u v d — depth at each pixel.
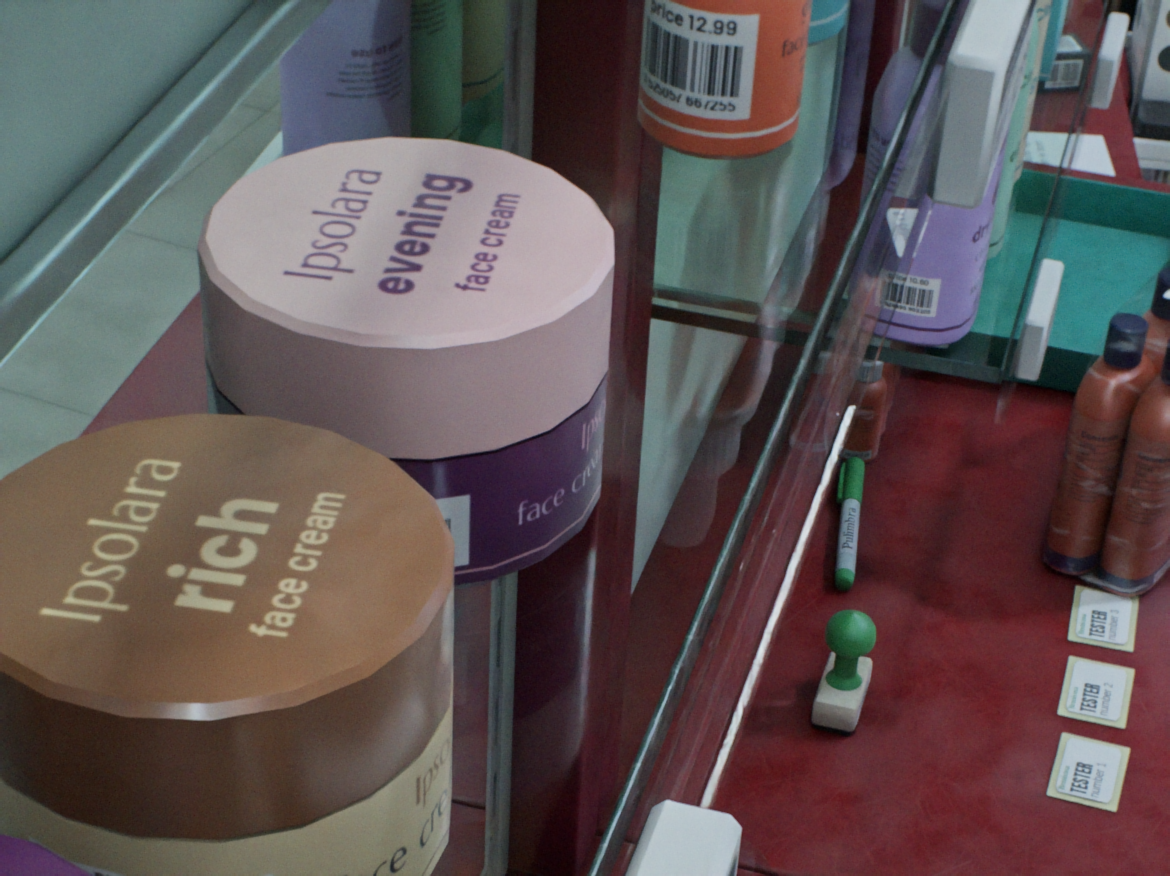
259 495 0.280
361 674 0.257
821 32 0.482
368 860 0.274
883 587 1.511
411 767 0.273
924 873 1.311
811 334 0.398
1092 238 1.869
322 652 0.258
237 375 0.323
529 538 0.336
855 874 1.308
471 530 0.330
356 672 0.256
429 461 0.320
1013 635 1.479
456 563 0.332
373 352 0.309
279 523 0.276
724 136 0.440
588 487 0.345
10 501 0.276
